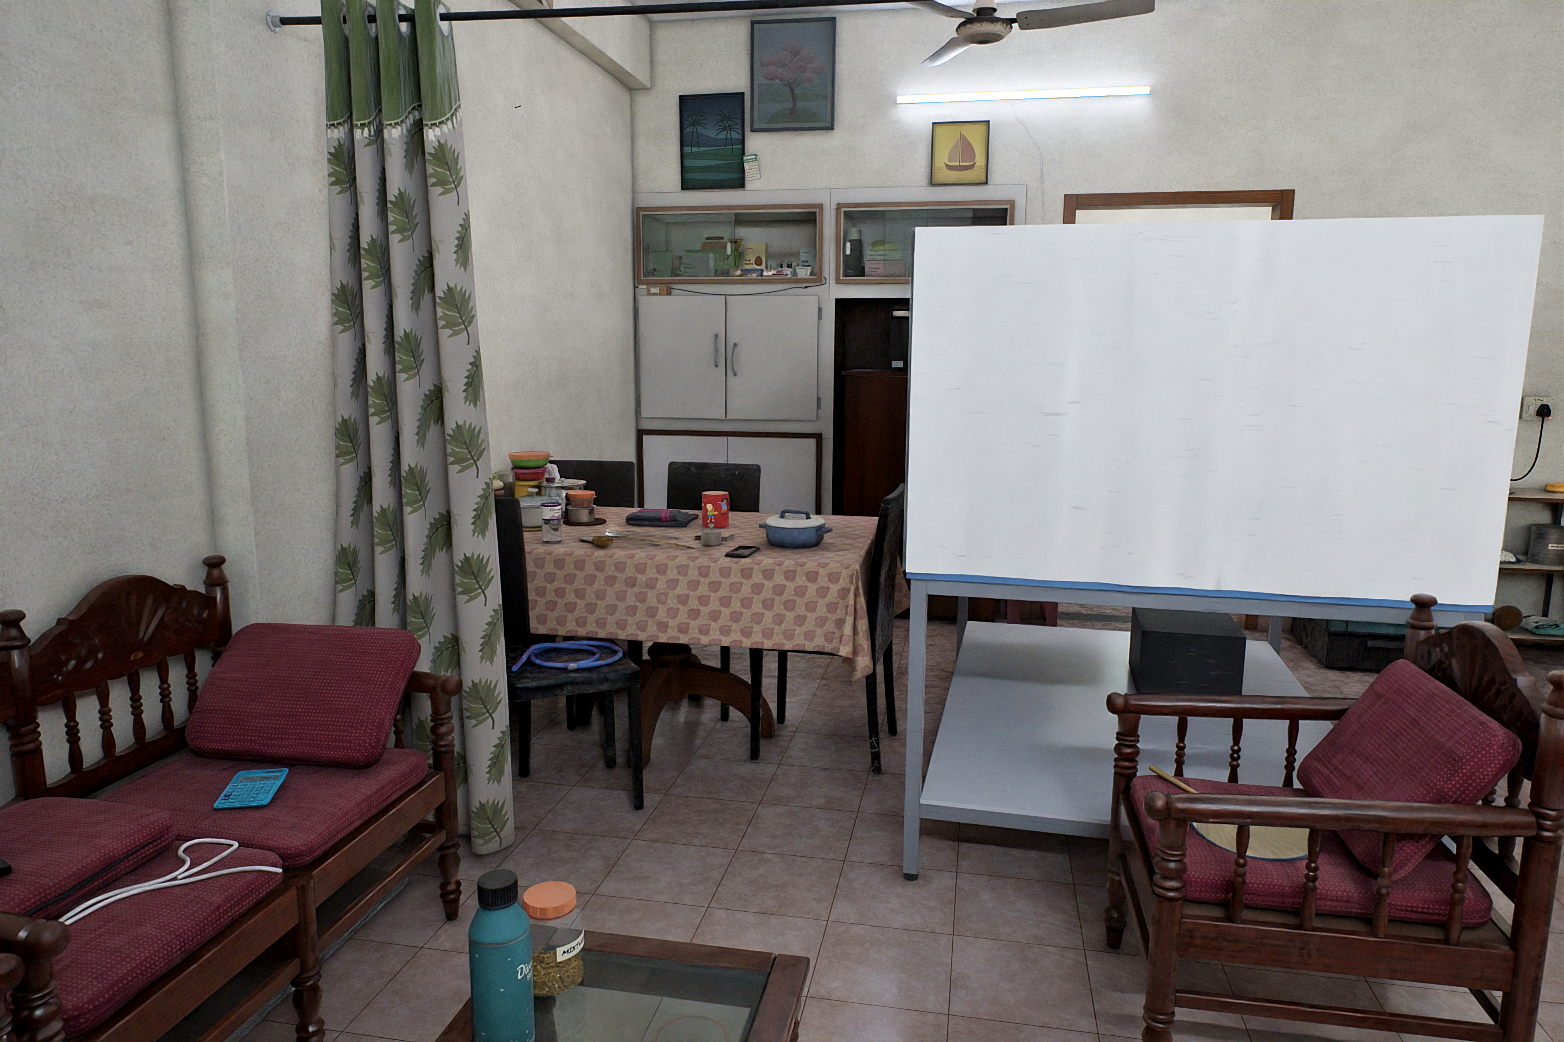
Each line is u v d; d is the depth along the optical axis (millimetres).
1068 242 2340
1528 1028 1726
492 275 3913
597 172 4910
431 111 2421
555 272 4480
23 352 2020
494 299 3937
